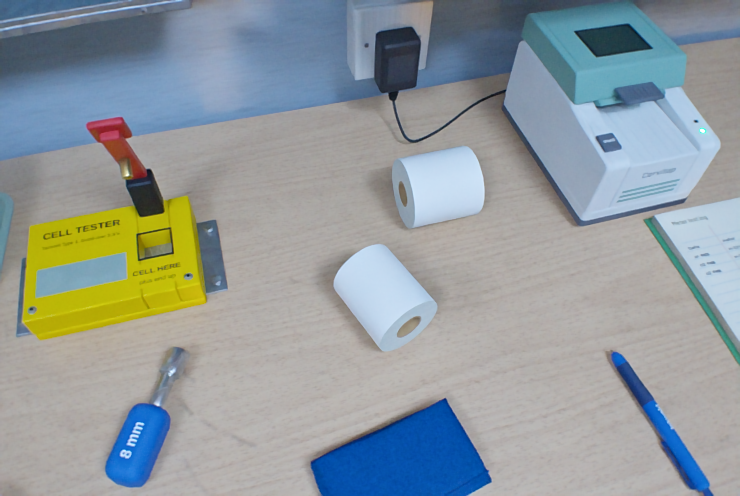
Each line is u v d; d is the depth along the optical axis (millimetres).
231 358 508
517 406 487
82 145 669
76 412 476
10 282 552
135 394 487
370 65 648
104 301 500
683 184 592
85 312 499
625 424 478
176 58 637
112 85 640
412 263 574
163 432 450
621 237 600
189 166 651
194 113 699
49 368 499
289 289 553
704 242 583
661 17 788
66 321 502
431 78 760
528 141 663
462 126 701
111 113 667
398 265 504
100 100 650
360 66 645
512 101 680
